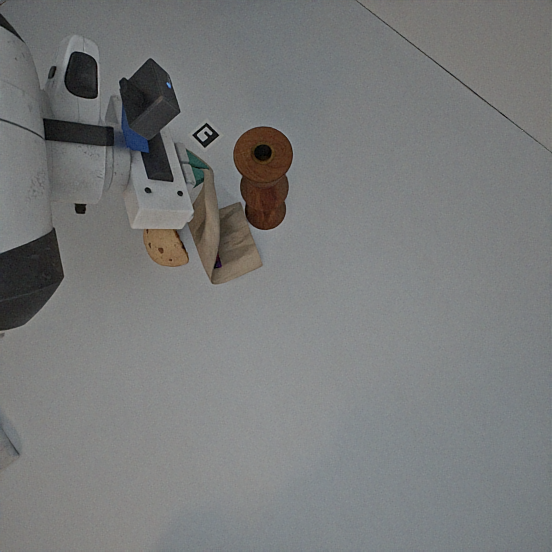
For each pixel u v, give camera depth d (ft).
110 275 1.680
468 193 1.783
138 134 0.917
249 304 1.642
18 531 1.411
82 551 1.393
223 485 1.451
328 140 1.864
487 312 1.630
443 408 1.524
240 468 1.467
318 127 1.884
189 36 2.043
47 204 0.635
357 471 1.463
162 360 1.579
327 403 1.531
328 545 1.396
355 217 1.752
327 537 1.403
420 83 1.955
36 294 0.588
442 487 1.447
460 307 1.636
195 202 1.595
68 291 1.660
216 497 1.440
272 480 1.455
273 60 1.997
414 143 1.858
